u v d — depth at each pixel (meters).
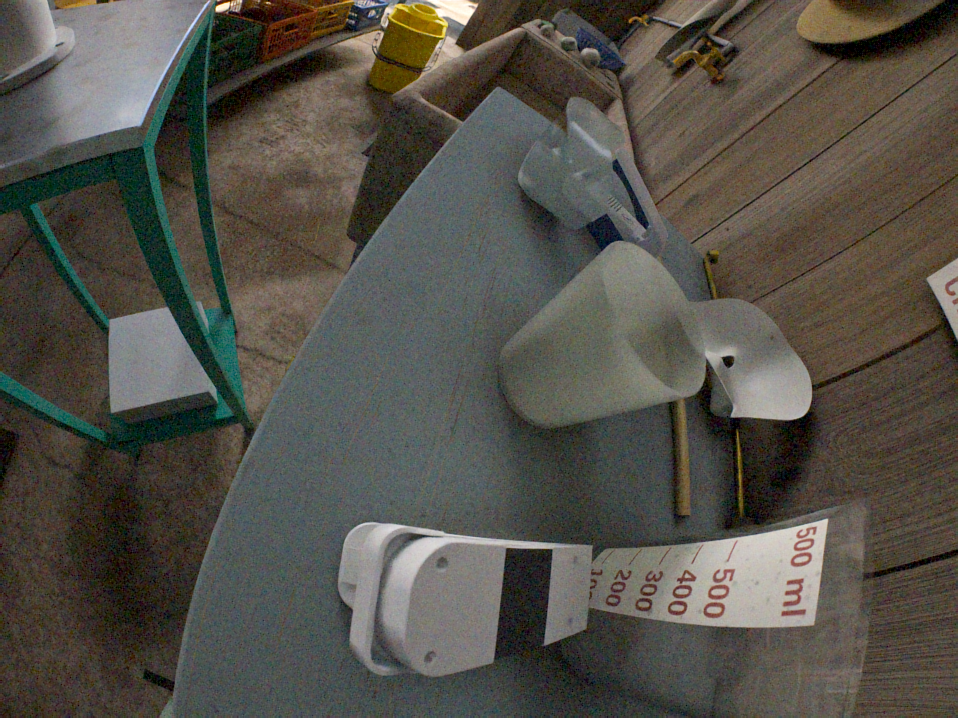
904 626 0.079
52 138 0.064
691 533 0.223
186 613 0.506
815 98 0.330
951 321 0.122
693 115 0.697
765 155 0.436
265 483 0.112
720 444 0.290
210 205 0.443
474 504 0.152
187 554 0.576
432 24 1.531
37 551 0.280
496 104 0.321
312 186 1.152
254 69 0.963
